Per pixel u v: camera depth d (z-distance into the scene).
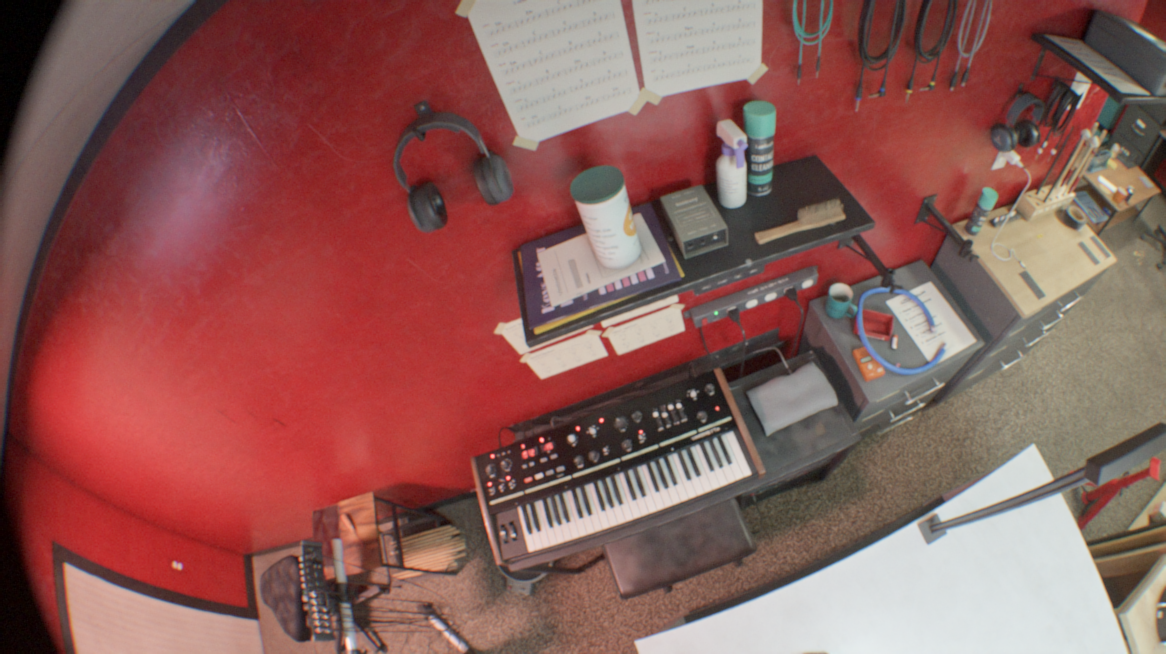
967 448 1.819
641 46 0.604
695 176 0.878
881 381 1.310
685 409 1.272
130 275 0.340
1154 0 1.784
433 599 1.567
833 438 1.301
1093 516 1.473
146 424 0.564
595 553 1.699
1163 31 1.893
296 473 1.123
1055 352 2.027
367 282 0.732
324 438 1.048
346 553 1.177
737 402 1.383
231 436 0.823
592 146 0.729
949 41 0.762
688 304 1.245
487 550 1.703
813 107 0.827
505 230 0.798
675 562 1.257
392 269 0.741
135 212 0.290
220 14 0.221
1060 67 0.908
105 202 0.216
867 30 0.698
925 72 0.825
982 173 1.238
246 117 0.365
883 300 1.463
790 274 1.304
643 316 1.211
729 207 0.858
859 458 1.849
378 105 0.491
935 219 1.249
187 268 0.446
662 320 1.260
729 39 0.644
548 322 0.734
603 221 0.668
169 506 0.854
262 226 0.511
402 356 0.943
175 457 0.722
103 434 0.426
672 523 1.327
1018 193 1.438
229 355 0.645
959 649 0.768
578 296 0.754
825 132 0.895
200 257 0.456
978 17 0.716
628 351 1.327
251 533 1.335
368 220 0.633
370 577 1.597
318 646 1.346
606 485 1.185
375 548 1.197
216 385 0.673
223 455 0.857
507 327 1.025
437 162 0.620
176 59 0.207
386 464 1.318
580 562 1.679
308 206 0.544
